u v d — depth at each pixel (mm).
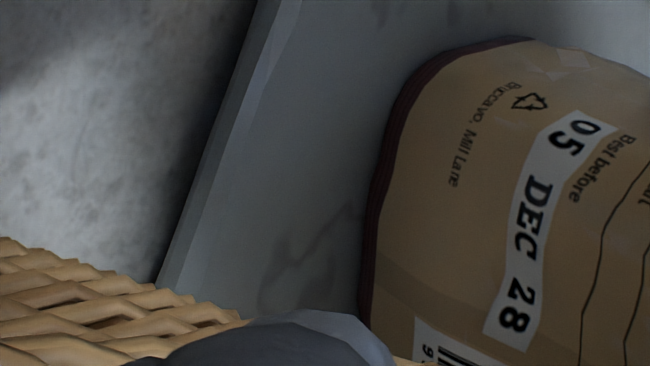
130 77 390
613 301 380
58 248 394
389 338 435
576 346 389
